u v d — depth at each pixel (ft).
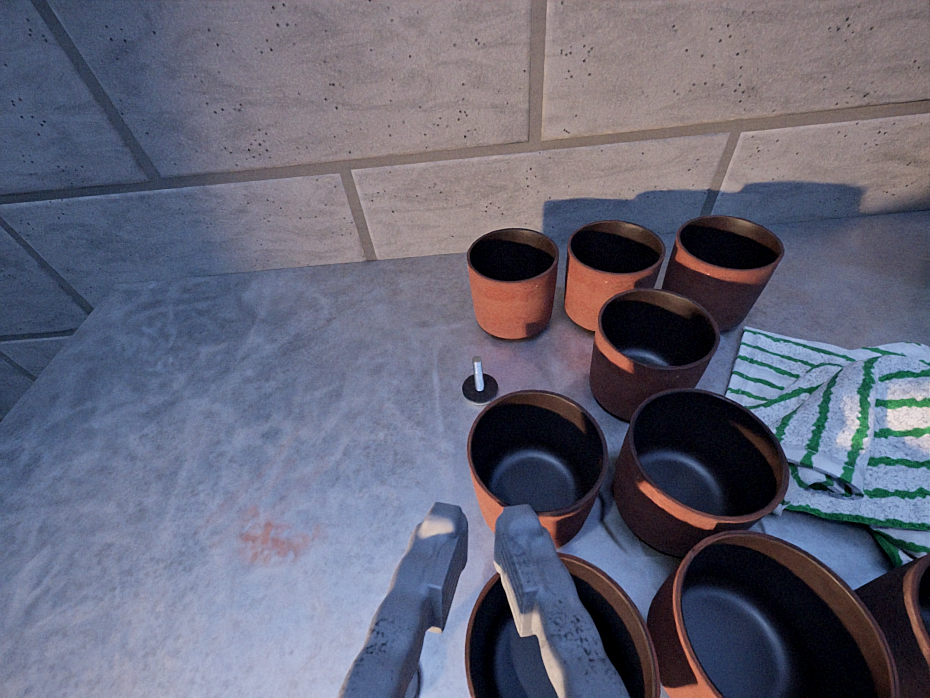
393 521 1.006
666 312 1.112
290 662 0.838
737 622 0.784
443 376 1.286
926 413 0.849
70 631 0.911
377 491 1.059
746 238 1.268
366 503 1.041
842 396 0.887
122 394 1.357
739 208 1.591
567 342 1.332
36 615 0.939
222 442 1.199
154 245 1.648
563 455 1.018
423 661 0.819
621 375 0.991
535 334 1.367
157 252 1.672
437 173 1.462
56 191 1.482
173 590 0.947
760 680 0.728
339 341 1.428
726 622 0.786
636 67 1.238
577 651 0.457
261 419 1.241
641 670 0.621
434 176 1.469
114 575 0.981
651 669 0.582
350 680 0.425
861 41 1.203
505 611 0.813
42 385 1.417
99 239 1.621
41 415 1.329
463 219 1.596
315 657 0.839
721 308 1.202
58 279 1.765
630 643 0.664
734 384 1.153
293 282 1.673
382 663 0.441
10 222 1.558
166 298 1.679
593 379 1.128
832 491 0.894
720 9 1.142
